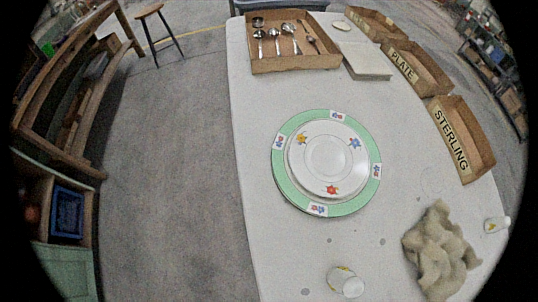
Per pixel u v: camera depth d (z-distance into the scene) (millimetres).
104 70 1243
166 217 929
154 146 1167
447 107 386
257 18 550
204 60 1630
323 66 436
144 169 1079
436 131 348
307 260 238
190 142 1180
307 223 267
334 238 253
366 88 412
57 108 904
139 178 1045
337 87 410
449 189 272
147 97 1417
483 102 1448
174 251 831
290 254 244
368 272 218
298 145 293
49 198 488
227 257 832
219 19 2125
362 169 267
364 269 222
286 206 282
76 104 1037
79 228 718
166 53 1762
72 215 705
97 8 964
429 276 166
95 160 1104
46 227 407
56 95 883
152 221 910
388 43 463
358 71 404
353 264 228
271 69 424
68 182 689
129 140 1196
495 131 1195
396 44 493
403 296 184
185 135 1208
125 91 1488
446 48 2106
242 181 304
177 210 954
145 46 1922
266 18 575
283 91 403
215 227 914
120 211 921
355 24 595
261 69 419
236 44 508
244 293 732
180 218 931
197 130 1226
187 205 971
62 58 606
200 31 1968
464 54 1993
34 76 439
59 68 592
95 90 1102
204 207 969
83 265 550
